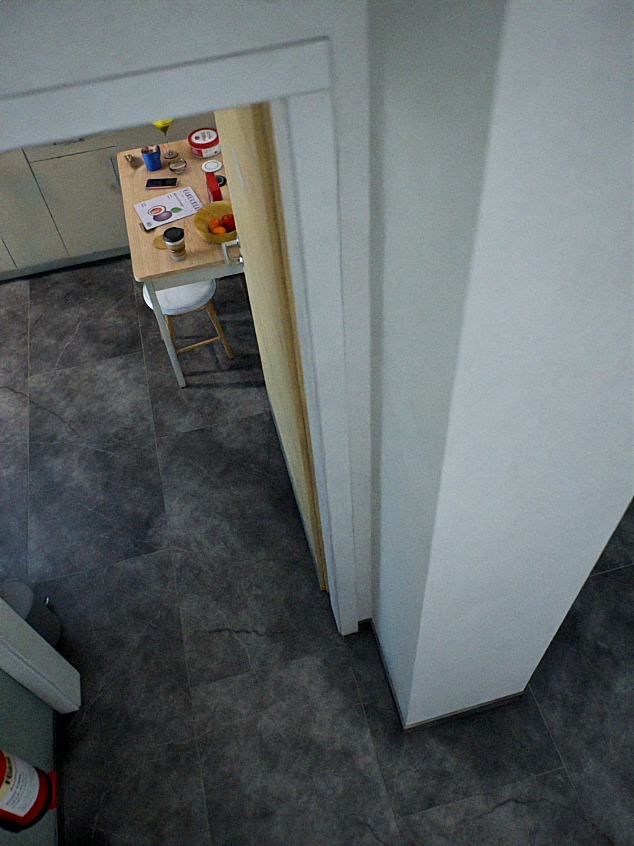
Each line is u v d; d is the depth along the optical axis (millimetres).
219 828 2275
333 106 1020
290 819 2278
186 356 3601
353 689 2518
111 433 3320
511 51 599
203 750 2425
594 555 1581
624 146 708
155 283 2941
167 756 2420
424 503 1298
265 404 3369
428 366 1052
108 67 902
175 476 3143
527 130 664
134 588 2819
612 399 1081
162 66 917
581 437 1148
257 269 1951
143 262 2913
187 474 3146
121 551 2926
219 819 2291
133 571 2866
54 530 3010
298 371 1700
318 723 2455
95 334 3746
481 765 2339
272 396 2855
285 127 1025
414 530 1447
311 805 2298
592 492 1321
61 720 2510
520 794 2278
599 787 2276
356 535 2072
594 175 728
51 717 2449
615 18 600
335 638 2638
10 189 3604
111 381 3527
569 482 1264
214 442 3247
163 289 2976
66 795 2365
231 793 2336
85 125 937
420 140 849
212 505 3036
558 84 635
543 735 2383
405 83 853
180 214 3096
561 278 837
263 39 924
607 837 2189
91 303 3902
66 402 3460
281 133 1073
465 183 744
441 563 1397
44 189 3650
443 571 1430
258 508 3012
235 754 2410
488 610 1684
